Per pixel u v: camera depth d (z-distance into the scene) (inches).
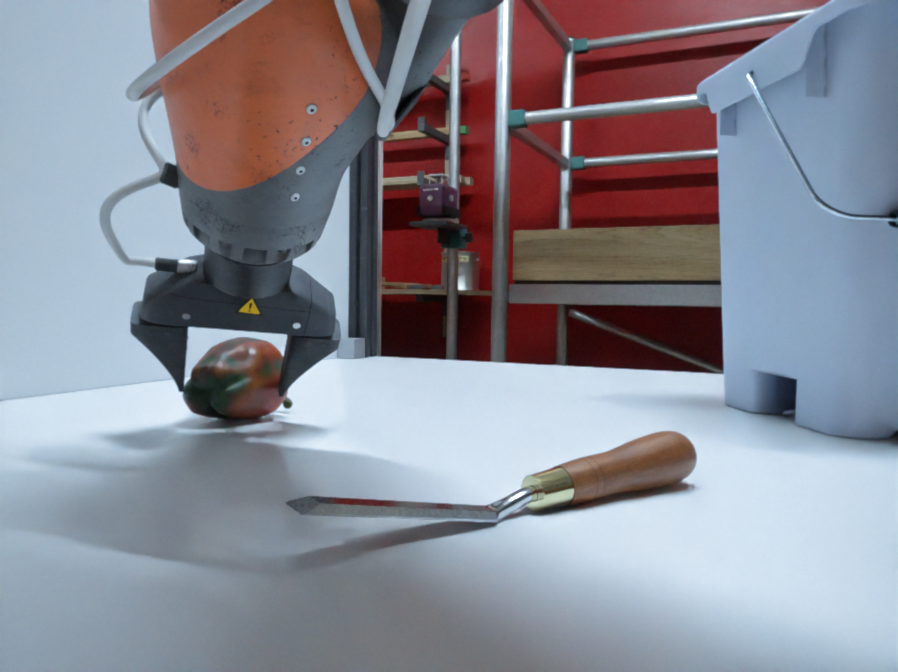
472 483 16.31
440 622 9.24
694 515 14.08
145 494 15.01
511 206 115.77
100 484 15.75
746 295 27.46
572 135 107.08
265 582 10.45
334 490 15.54
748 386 27.64
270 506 14.27
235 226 17.39
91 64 31.24
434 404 28.62
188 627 8.99
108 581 10.41
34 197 28.99
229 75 14.40
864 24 20.92
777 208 25.22
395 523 13.30
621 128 107.79
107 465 17.52
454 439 21.45
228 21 13.00
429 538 12.49
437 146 121.02
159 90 18.60
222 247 18.13
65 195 30.28
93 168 31.50
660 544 12.36
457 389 33.58
